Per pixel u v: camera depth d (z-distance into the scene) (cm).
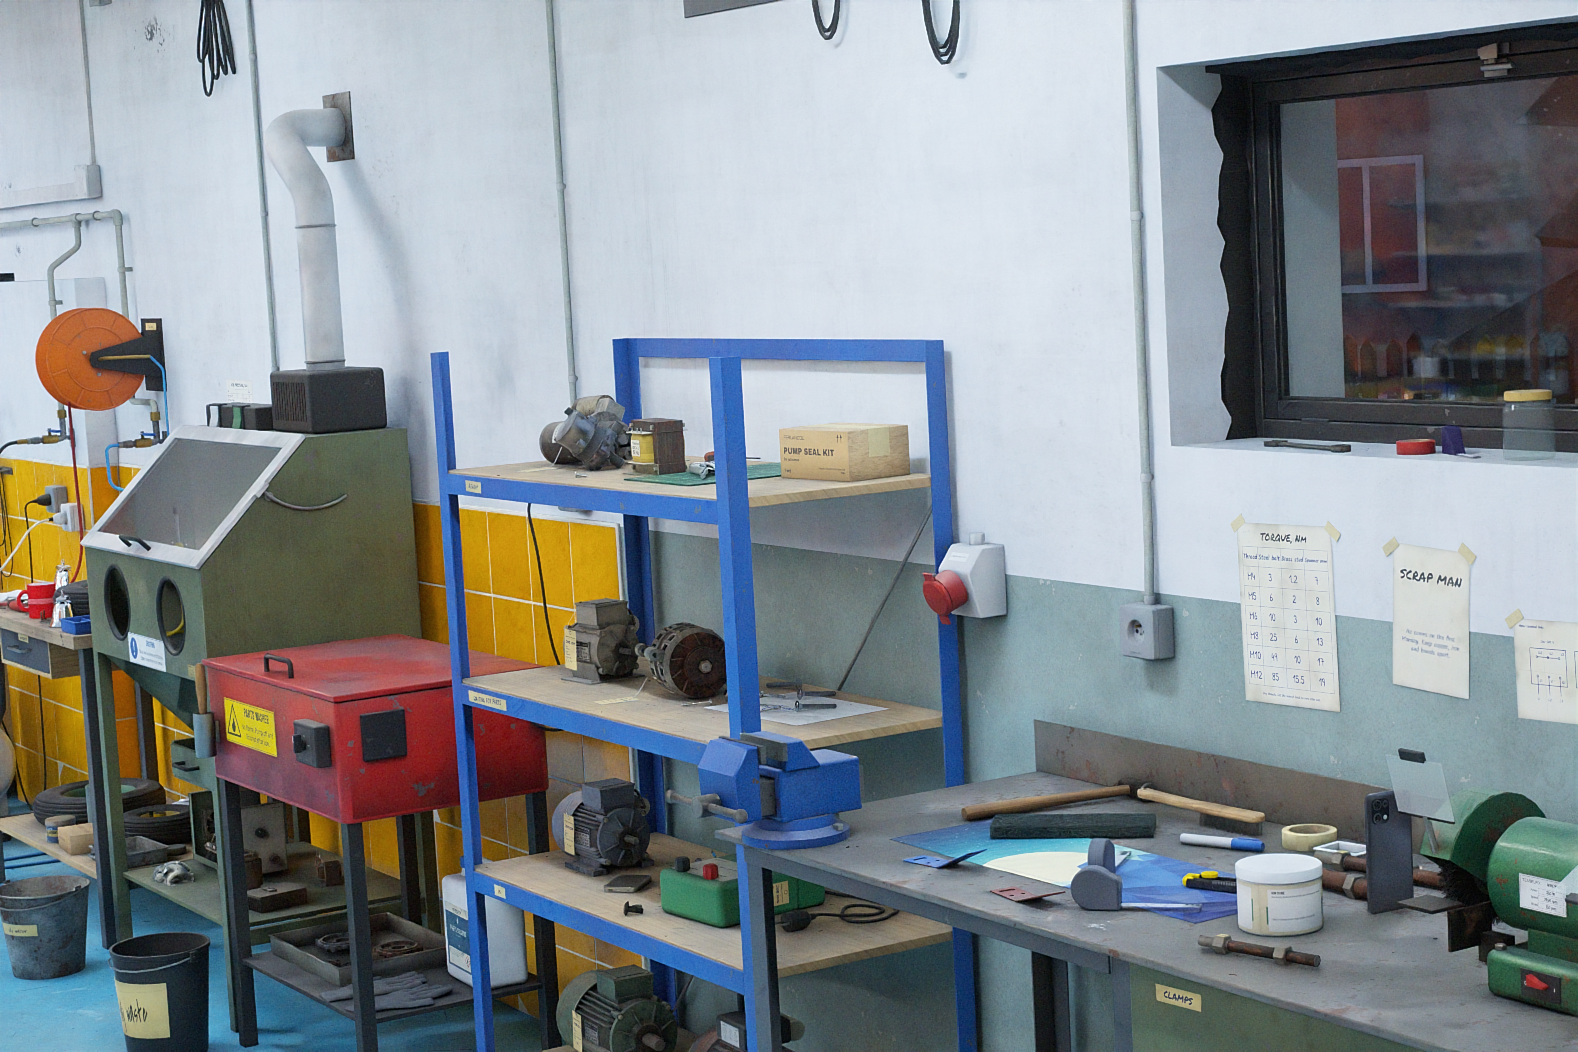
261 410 694.8
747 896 476.7
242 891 646.3
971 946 501.8
